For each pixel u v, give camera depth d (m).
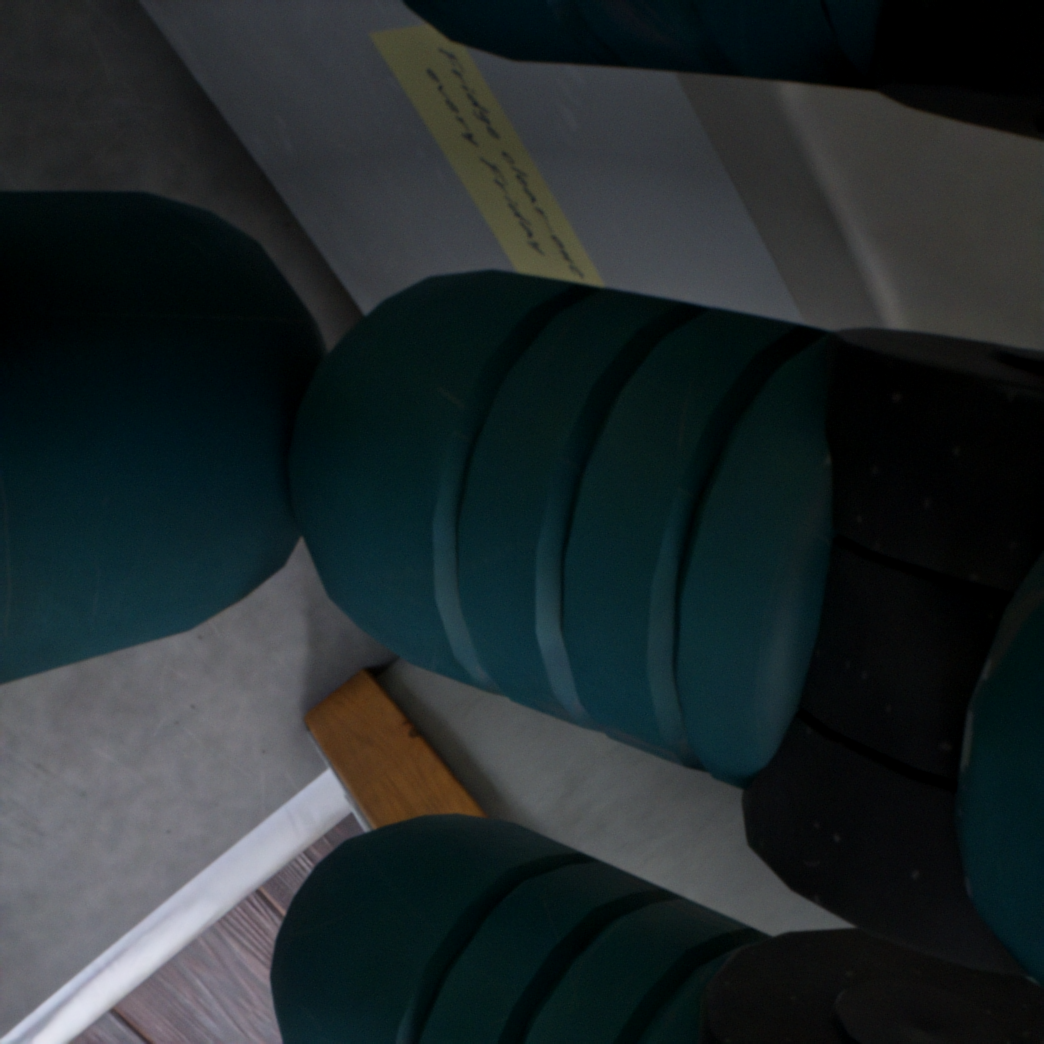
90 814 1.143
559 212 0.492
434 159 0.570
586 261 0.507
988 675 0.056
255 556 0.092
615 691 0.074
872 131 0.192
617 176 0.425
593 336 0.071
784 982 0.086
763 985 0.085
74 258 0.075
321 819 1.210
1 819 1.120
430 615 0.080
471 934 0.093
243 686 1.130
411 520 0.076
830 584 0.064
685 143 0.368
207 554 0.087
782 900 0.729
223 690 1.126
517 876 0.096
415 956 0.093
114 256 0.077
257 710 1.144
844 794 0.066
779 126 0.193
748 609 0.066
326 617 1.122
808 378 0.065
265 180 0.935
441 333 0.075
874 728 0.064
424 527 0.076
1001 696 0.055
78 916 1.186
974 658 0.059
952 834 0.063
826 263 0.214
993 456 0.055
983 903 0.061
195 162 0.914
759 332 0.068
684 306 0.072
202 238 0.083
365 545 0.079
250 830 1.197
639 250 0.456
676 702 0.073
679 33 0.062
